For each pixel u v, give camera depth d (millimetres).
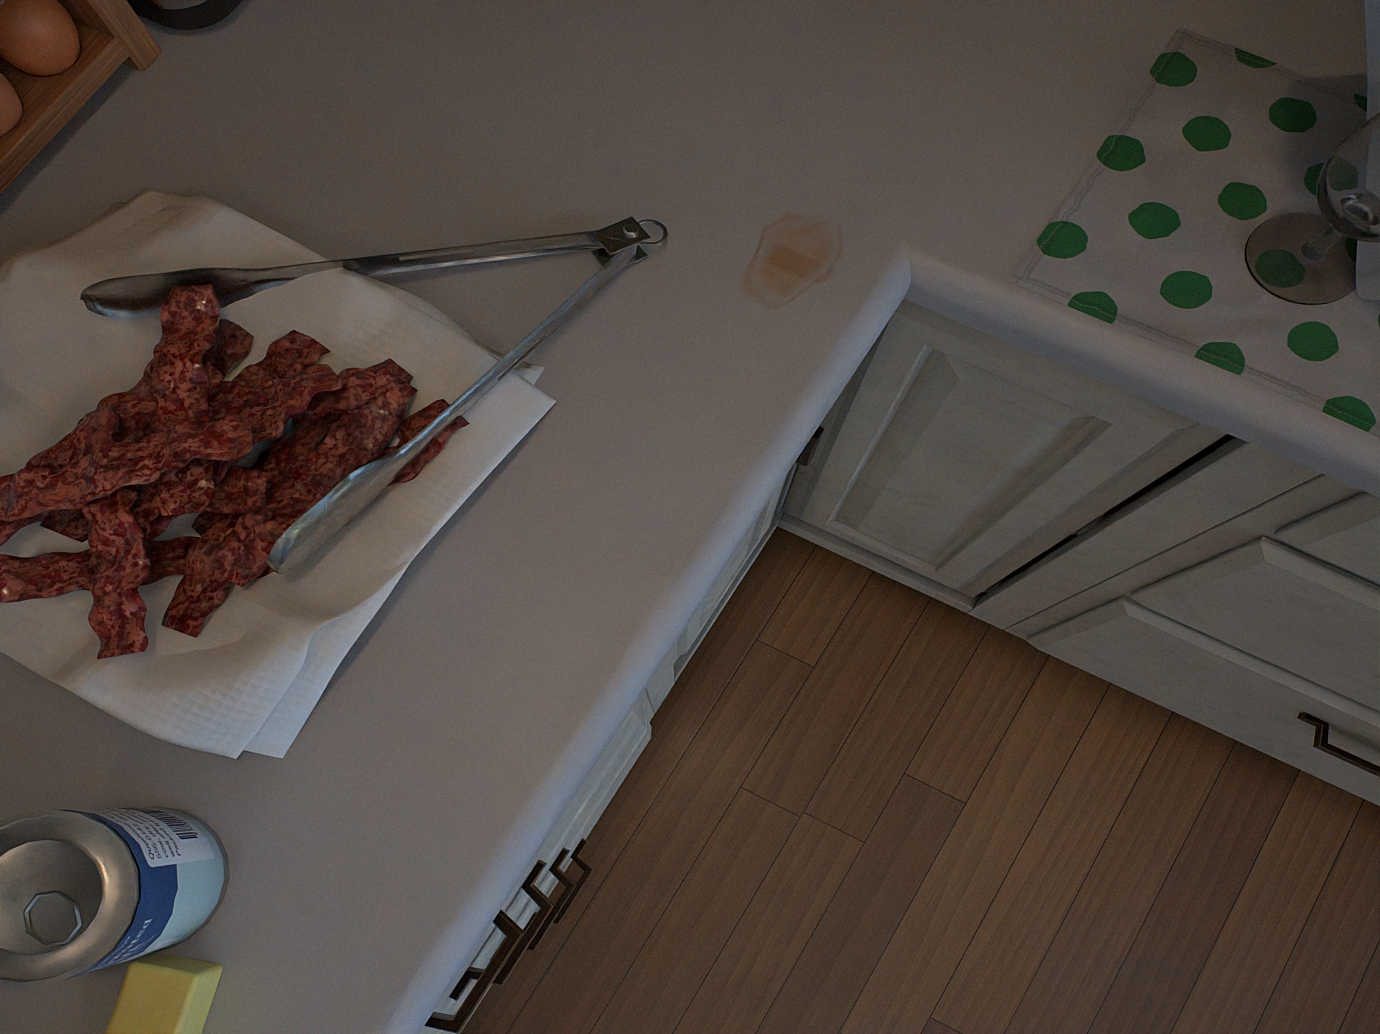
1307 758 1284
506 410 612
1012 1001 1395
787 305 652
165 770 578
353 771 578
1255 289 654
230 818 572
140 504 573
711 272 657
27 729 583
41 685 590
